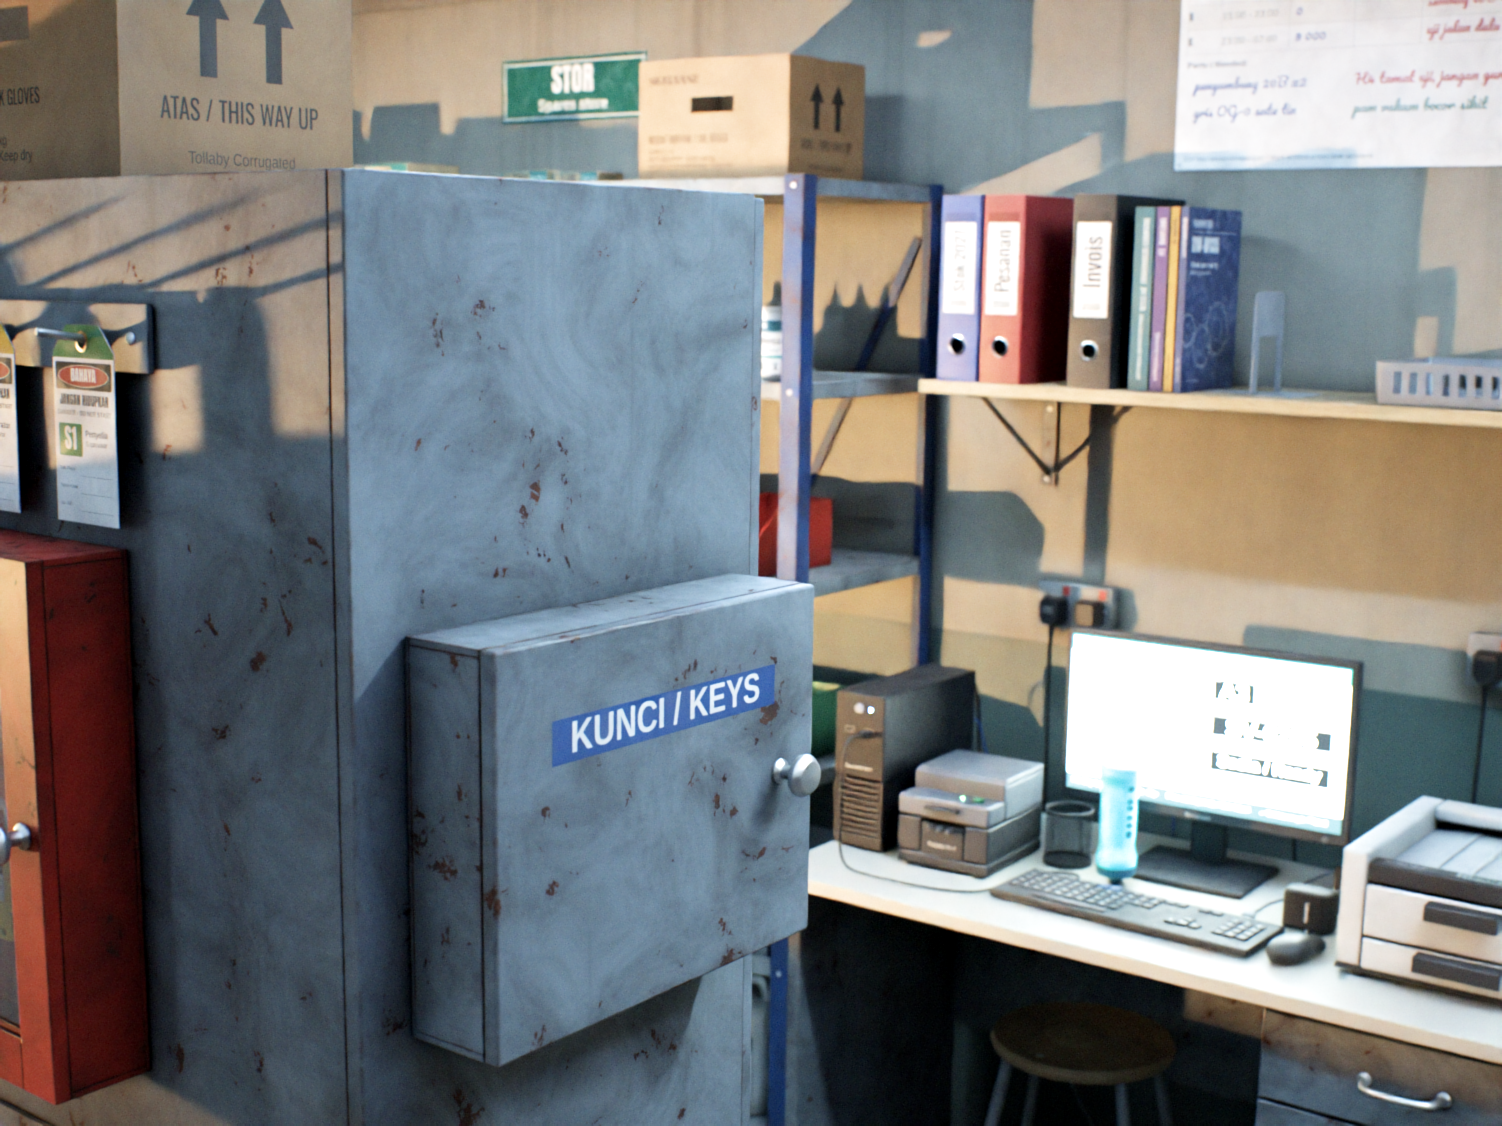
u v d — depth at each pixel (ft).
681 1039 5.174
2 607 4.379
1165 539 11.079
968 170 11.572
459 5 13.965
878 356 12.125
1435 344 10.007
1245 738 10.080
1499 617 9.973
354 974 4.201
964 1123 12.430
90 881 4.527
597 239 4.555
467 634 4.210
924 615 12.062
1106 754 10.563
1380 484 10.275
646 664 4.432
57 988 4.482
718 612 4.631
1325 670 9.784
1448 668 10.169
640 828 4.481
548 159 13.614
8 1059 4.619
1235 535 10.815
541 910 4.230
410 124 14.418
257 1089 4.476
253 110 5.240
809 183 10.576
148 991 4.702
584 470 4.609
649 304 4.734
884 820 10.631
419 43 14.260
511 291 4.343
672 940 4.627
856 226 12.107
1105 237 10.039
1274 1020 8.780
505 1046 4.183
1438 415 9.075
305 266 4.016
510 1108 4.643
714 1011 5.283
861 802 10.760
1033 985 11.562
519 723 4.108
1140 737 10.431
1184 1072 11.009
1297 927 9.470
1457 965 8.467
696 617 4.564
